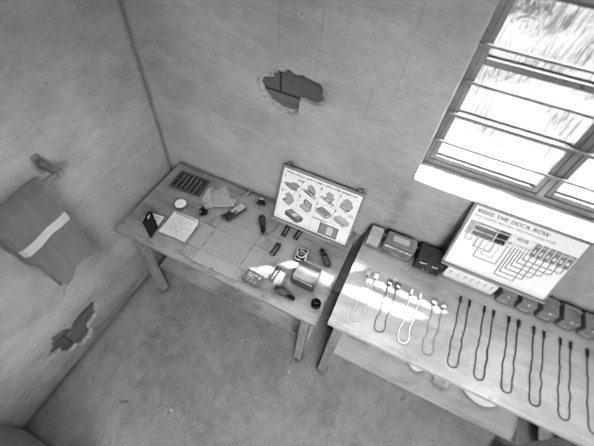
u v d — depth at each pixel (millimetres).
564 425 1417
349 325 1609
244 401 2209
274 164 1911
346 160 1664
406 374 2155
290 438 2106
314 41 1315
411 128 1396
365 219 1909
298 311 1741
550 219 1480
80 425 2095
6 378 1815
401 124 1403
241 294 2403
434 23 1102
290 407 2202
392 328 1611
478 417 2039
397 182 1626
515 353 1569
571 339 1623
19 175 1464
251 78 1563
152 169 2226
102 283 2211
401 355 1543
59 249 1615
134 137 1975
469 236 1539
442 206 1611
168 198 2110
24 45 1296
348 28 1227
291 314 1733
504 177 1538
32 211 1415
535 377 1518
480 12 1032
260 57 1466
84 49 1511
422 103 1304
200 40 1536
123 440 2062
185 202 2081
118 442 2055
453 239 1689
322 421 2166
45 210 1466
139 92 1882
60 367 2159
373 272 1773
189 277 2457
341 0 1172
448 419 2207
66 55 1451
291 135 1704
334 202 1802
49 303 1880
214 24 1448
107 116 1753
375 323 1620
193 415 2152
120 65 1707
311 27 1281
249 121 1758
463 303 1700
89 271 2063
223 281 1815
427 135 1388
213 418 2148
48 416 2114
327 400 2234
